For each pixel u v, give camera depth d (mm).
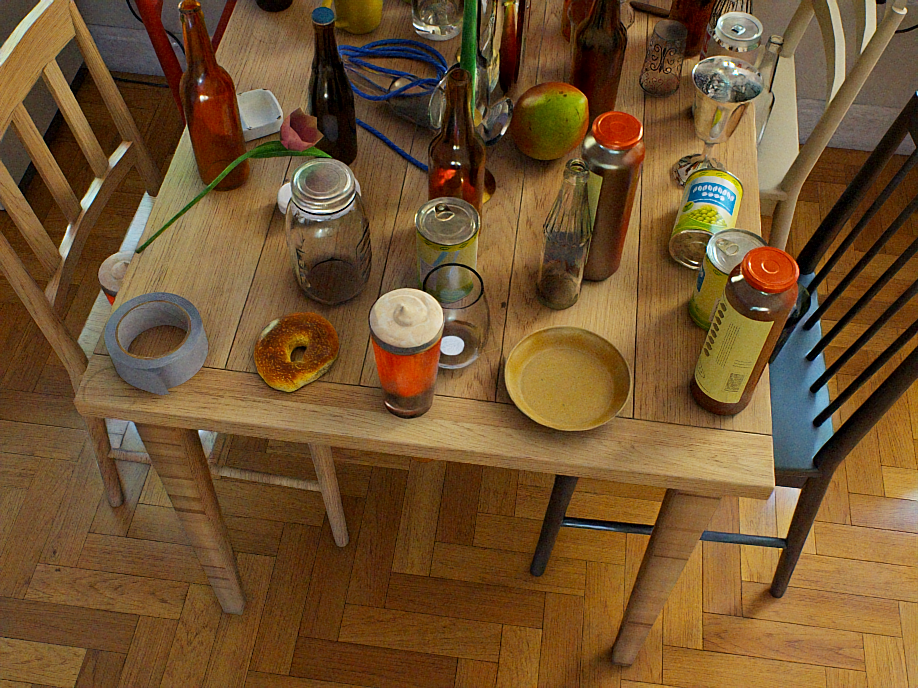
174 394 1212
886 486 2023
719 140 1358
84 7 2533
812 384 1594
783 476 1552
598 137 1154
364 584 1878
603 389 1227
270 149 1187
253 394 1215
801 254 1714
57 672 1772
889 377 1350
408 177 1427
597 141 1158
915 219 2438
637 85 1550
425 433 1191
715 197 1317
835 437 1466
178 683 1766
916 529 1971
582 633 1837
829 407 1522
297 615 1841
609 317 1295
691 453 1185
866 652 1829
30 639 1803
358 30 1587
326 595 1864
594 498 1991
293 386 1208
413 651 1810
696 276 1337
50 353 2153
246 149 1450
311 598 1860
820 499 1582
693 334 1283
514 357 1234
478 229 1225
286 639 1816
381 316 1084
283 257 1338
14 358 2143
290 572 1888
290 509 1961
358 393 1220
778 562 1801
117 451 1796
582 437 1193
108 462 1816
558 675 1791
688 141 1482
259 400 1211
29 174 2416
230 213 1380
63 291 1542
